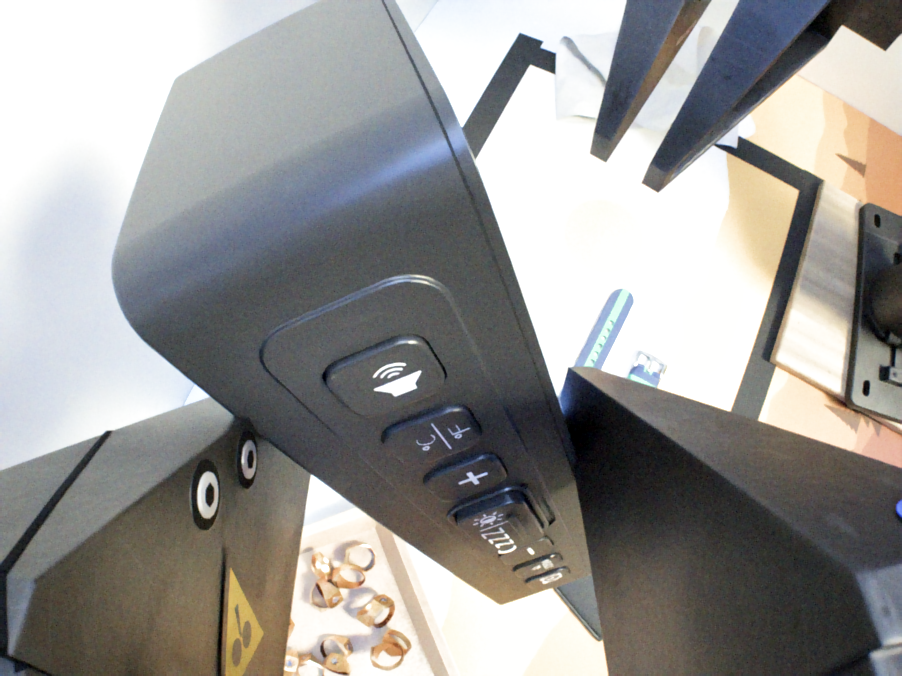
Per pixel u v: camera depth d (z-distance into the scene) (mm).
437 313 67
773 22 98
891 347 402
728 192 452
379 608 359
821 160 460
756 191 453
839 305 416
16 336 229
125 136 243
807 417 410
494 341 75
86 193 236
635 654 72
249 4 275
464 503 110
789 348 409
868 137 467
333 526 381
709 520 53
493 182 455
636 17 110
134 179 264
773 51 100
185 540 53
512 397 86
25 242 212
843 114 472
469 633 380
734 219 447
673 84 436
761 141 464
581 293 434
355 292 62
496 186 454
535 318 430
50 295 241
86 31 189
